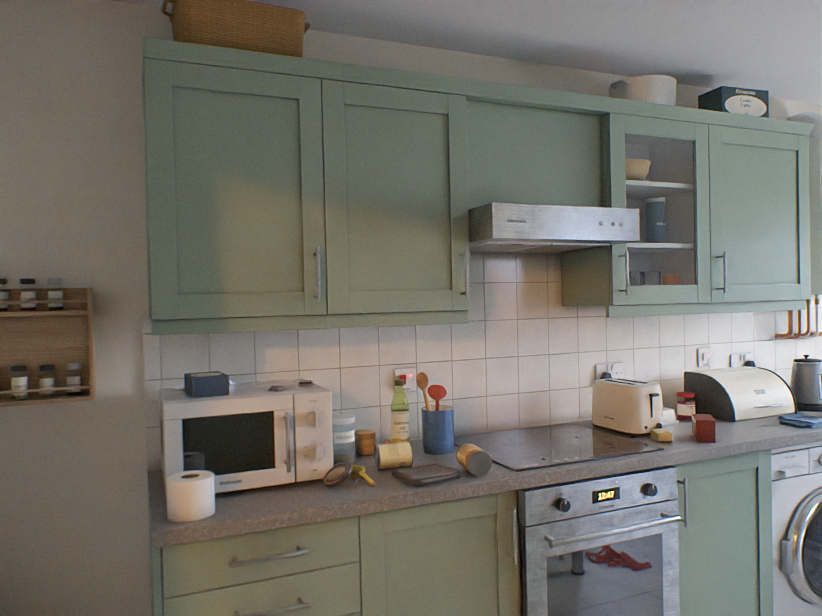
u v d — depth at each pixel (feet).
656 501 6.880
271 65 6.196
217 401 5.739
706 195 8.475
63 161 6.453
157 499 5.750
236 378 7.112
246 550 5.319
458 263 7.035
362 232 6.625
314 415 5.995
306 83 6.357
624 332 9.254
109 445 6.635
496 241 7.005
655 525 6.618
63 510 6.474
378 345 7.769
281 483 5.970
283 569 5.442
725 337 10.043
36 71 6.355
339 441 6.748
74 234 6.496
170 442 5.586
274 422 5.944
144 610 6.778
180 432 5.618
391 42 7.833
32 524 6.368
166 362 6.825
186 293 5.953
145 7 6.742
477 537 6.208
